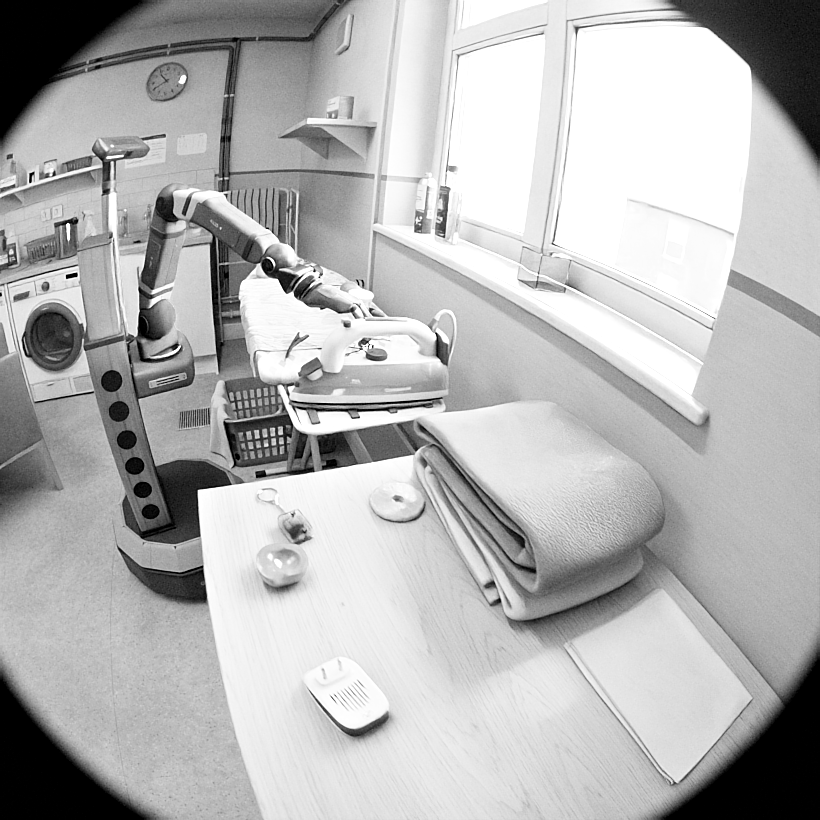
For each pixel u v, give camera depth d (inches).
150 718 33.82
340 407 30.22
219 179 96.72
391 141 49.91
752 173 12.90
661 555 22.08
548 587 15.57
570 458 20.87
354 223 67.17
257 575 19.06
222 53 77.37
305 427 28.32
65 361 81.66
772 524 14.82
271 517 22.48
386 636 17.10
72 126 69.27
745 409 16.38
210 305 94.07
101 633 41.56
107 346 34.85
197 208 31.73
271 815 9.26
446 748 12.60
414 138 50.70
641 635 16.84
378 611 18.21
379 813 9.98
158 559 45.63
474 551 20.60
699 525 19.43
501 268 38.45
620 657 15.89
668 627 17.05
